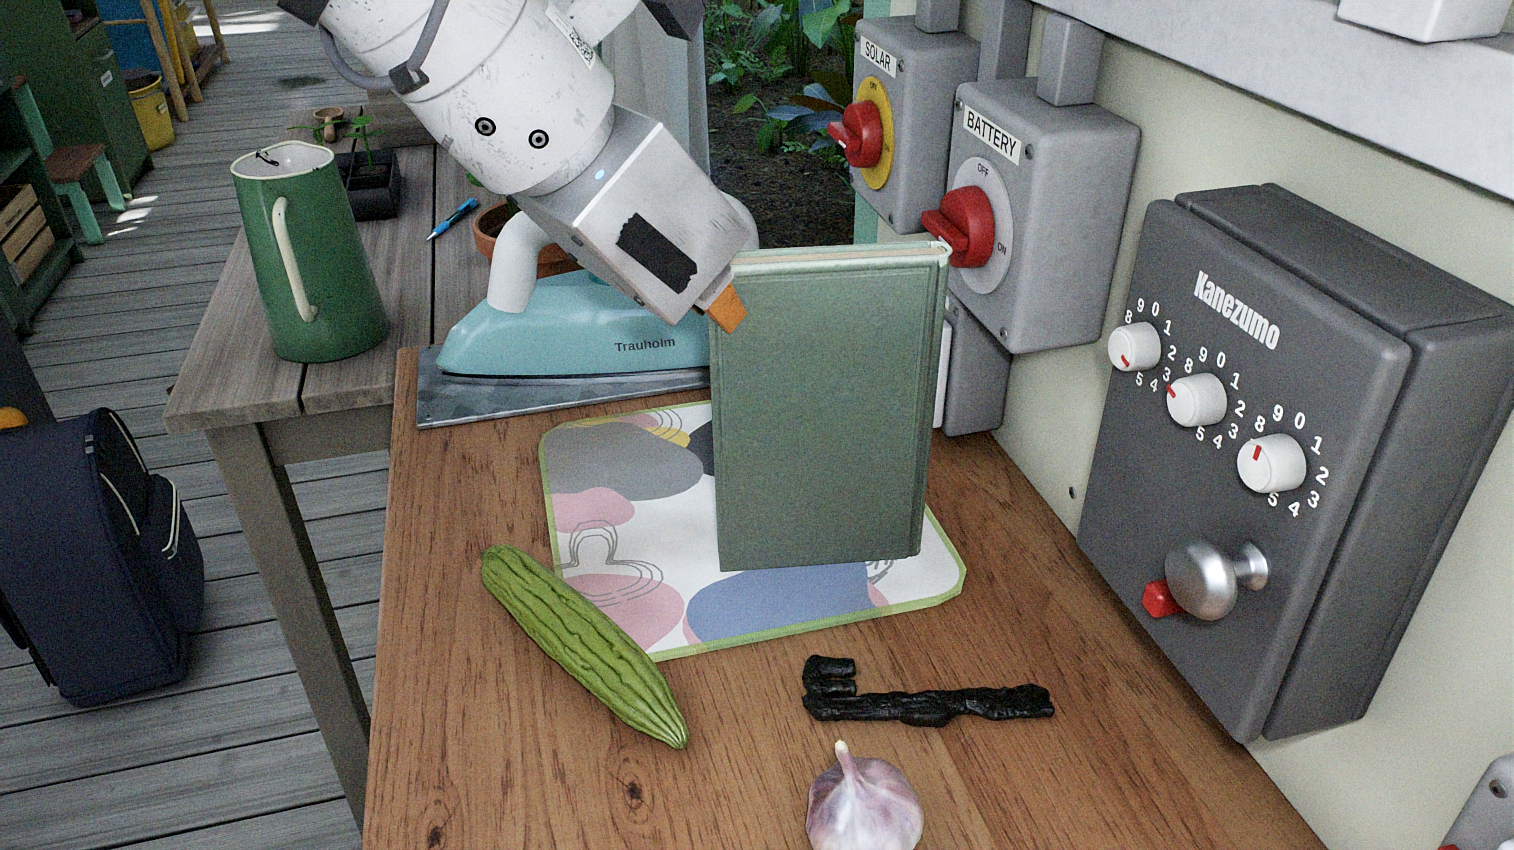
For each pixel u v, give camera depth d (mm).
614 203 420
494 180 421
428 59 373
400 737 535
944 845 478
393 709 550
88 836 1498
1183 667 453
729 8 6432
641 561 643
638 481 713
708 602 611
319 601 1182
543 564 647
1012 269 562
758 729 536
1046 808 494
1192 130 488
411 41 367
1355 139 396
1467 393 336
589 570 636
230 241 3338
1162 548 455
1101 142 519
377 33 364
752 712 546
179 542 1706
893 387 568
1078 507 650
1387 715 425
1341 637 397
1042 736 530
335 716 1277
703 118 2244
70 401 2516
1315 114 382
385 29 363
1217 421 400
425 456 749
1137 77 523
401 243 1324
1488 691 375
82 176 3578
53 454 1548
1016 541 660
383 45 369
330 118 1713
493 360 810
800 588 620
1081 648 581
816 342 547
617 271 436
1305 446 359
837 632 594
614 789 506
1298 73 387
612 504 692
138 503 1648
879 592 616
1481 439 354
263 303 1052
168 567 1658
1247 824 485
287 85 4916
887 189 728
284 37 5765
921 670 569
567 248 503
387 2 356
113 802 1546
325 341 1054
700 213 448
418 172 1549
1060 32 533
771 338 543
